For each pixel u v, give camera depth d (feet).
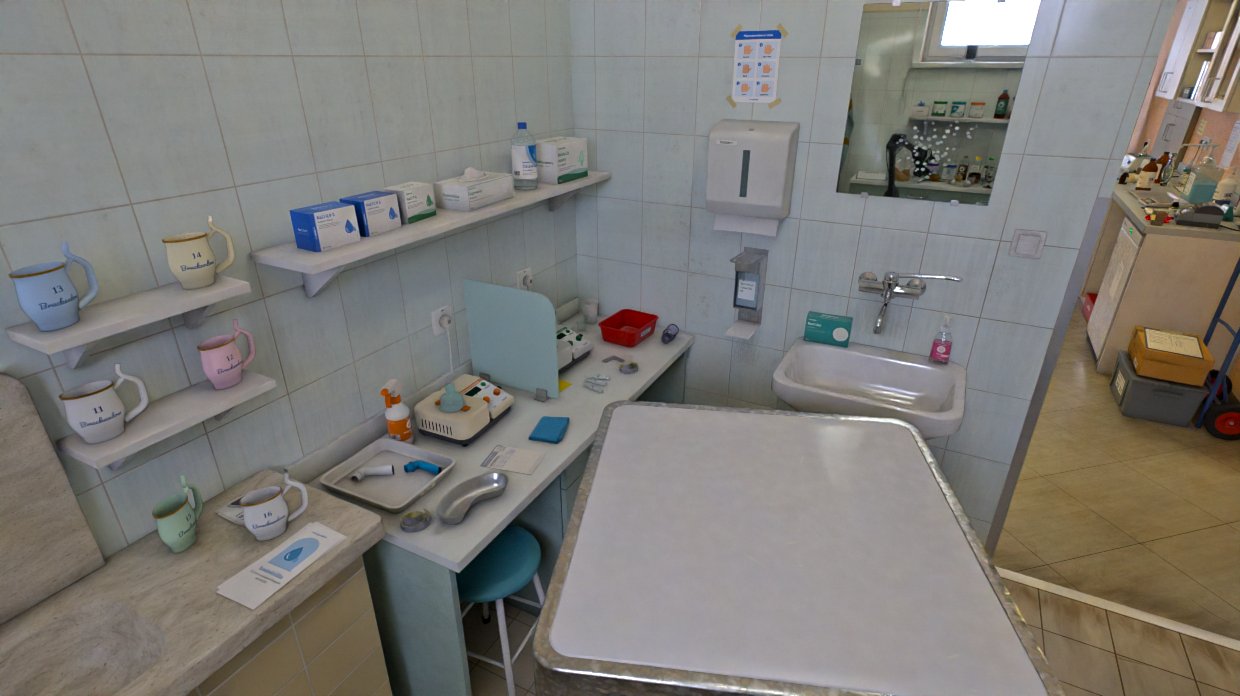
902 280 6.860
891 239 6.756
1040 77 5.682
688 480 4.082
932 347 6.803
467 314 6.770
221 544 4.254
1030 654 2.923
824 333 7.249
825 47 6.368
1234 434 10.560
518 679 6.464
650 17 7.049
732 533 3.634
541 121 7.381
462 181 5.886
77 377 3.820
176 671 3.391
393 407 5.720
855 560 3.446
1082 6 5.383
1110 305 12.680
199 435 4.540
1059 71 5.607
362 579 4.657
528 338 6.494
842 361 7.182
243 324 4.662
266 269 4.735
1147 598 7.486
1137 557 8.090
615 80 7.509
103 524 4.109
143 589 3.903
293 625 4.180
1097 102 5.569
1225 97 11.939
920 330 6.970
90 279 3.634
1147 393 10.867
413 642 5.290
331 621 4.470
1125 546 8.267
